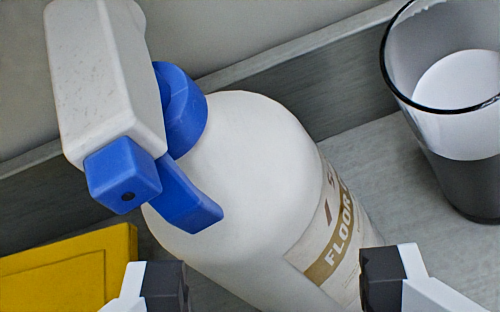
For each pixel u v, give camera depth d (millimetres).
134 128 194
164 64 257
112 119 193
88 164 193
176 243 287
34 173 433
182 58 390
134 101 199
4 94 390
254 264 291
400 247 177
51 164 428
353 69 397
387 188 422
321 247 312
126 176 186
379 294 167
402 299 167
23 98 396
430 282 162
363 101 425
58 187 452
